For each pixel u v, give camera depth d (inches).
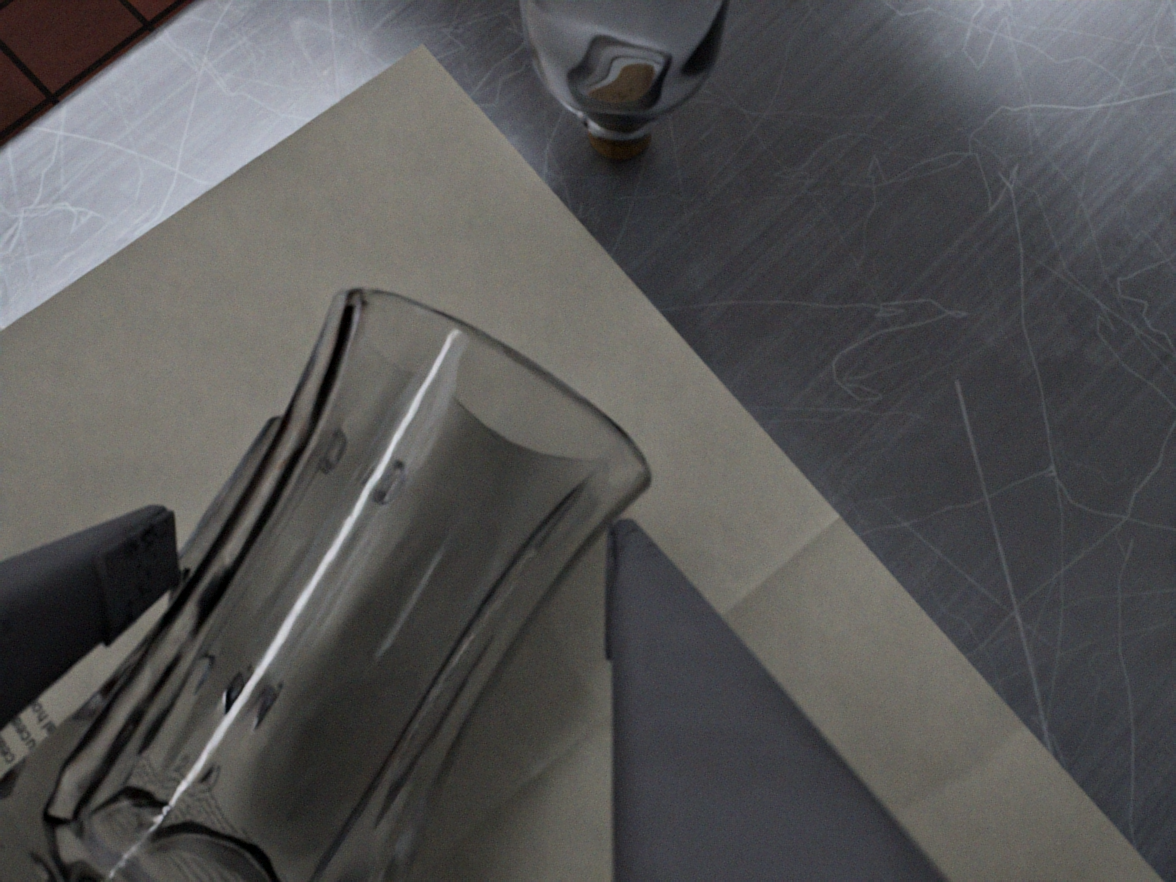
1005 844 7.73
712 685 4.14
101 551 5.72
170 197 9.00
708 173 9.13
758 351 8.71
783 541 8.29
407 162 9.10
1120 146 9.24
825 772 3.49
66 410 8.50
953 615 8.17
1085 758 7.91
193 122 9.19
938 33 9.51
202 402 8.53
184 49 9.38
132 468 8.38
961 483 8.44
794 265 8.91
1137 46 9.50
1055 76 9.41
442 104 9.25
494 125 9.21
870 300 8.84
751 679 4.22
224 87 9.28
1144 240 9.01
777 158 9.17
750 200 9.06
